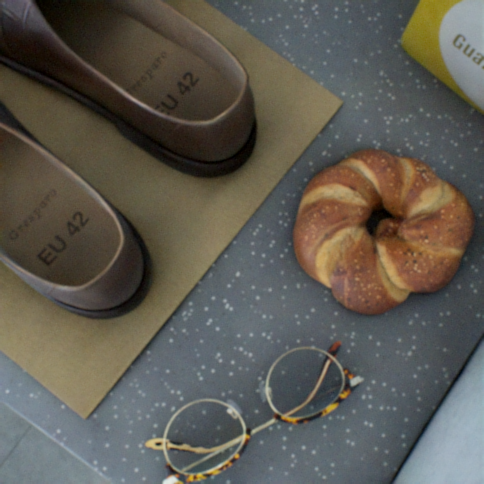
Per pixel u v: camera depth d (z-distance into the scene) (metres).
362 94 0.481
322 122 0.473
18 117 0.466
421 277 0.422
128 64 0.451
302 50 0.487
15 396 0.430
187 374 0.437
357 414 0.435
